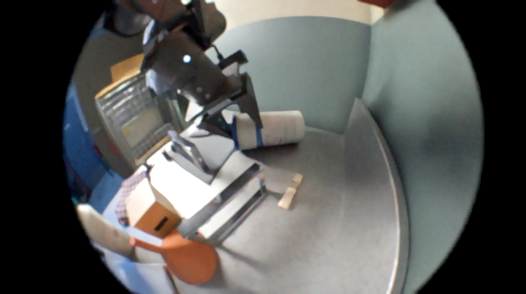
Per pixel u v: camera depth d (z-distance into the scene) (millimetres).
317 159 247
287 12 192
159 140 732
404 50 56
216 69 127
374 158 109
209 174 215
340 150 266
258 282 71
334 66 237
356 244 67
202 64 105
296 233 131
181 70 89
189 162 231
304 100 327
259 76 341
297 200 176
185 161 240
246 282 69
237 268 86
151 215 82
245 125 226
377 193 79
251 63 324
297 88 315
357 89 241
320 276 72
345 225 114
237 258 99
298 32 220
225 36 291
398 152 82
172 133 214
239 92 146
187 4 59
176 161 237
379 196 74
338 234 118
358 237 72
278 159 252
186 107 654
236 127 221
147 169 198
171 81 94
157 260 50
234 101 145
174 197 162
